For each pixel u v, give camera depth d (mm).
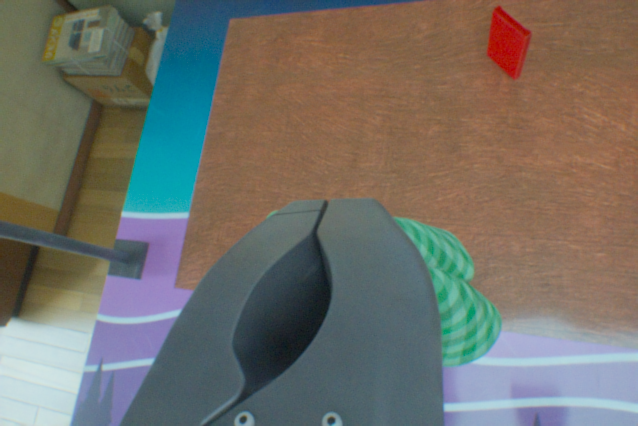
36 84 1692
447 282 263
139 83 1739
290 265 125
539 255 521
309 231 130
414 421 75
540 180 543
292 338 134
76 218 1872
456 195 569
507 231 539
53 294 1799
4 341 1807
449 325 292
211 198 676
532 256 523
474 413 497
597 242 507
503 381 497
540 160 550
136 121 1921
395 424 76
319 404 81
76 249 579
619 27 566
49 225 1789
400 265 108
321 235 127
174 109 748
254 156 674
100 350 662
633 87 541
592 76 559
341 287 104
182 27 795
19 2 1608
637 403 457
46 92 1734
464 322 303
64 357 1700
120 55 1665
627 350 472
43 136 1735
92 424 633
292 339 134
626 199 510
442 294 257
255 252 123
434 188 580
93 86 1795
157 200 706
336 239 124
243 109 704
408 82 632
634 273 488
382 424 76
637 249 493
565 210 526
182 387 89
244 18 756
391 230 124
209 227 664
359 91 652
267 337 119
